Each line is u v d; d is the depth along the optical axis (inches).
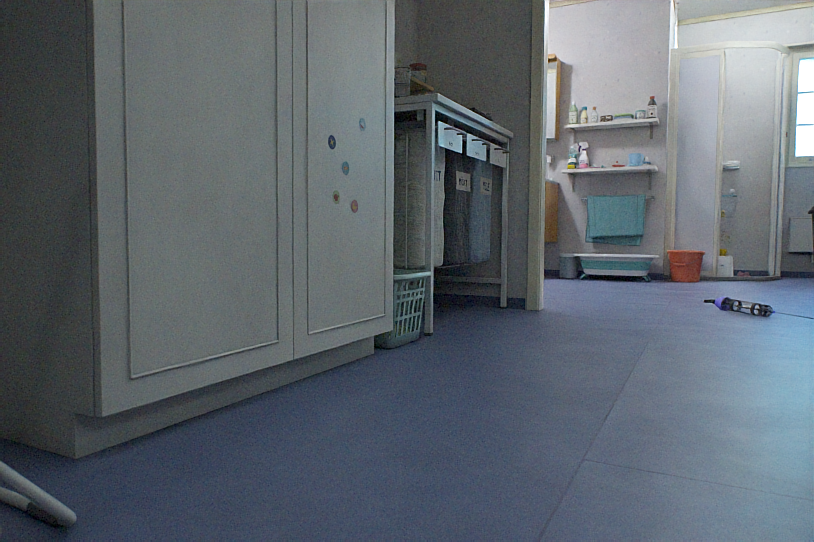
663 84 193.94
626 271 188.59
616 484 35.62
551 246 213.31
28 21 39.16
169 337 42.13
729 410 50.82
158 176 40.87
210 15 44.64
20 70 39.82
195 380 44.41
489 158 114.43
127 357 39.10
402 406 51.35
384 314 70.10
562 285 173.72
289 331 54.31
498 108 118.50
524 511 32.07
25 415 41.42
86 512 31.62
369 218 66.54
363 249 65.58
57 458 39.10
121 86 38.09
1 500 32.30
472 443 42.41
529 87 115.43
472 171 109.45
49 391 39.92
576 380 60.90
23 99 39.81
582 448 41.57
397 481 35.84
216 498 33.39
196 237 44.07
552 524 30.66
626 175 200.47
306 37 55.20
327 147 58.81
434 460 39.19
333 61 59.29
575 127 201.06
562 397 54.52
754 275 218.25
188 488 34.66
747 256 219.11
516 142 117.11
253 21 48.82
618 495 34.12
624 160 200.55
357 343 70.29
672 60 197.31
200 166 44.21
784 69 198.01
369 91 65.69
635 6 196.80
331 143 59.37
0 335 42.34
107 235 37.53
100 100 36.81
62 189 38.29
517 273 118.22
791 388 58.29
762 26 213.71
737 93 218.26
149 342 40.62
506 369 65.63
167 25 41.15
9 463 38.21
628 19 197.98
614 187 202.43
